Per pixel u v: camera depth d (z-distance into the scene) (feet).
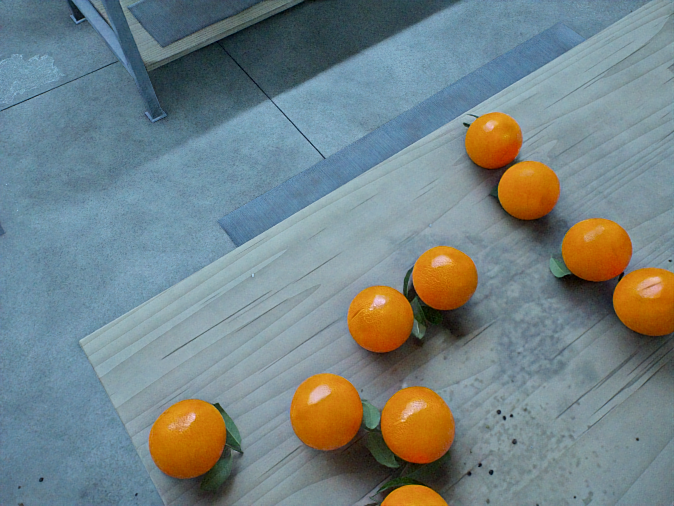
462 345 1.887
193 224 5.484
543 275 2.023
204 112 6.229
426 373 1.837
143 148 5.963
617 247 1.813
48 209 5.562
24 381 4.695
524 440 1.733
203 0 6.156
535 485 1.669
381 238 2.098
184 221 5.501
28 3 7.115
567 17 7.052
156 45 5.801
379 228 2.121
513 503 1.645
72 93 6.354
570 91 2.486
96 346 1.879
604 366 1.854
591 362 1.860
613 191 2.212
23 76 6.478
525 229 2.122
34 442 4.452
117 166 5.839
